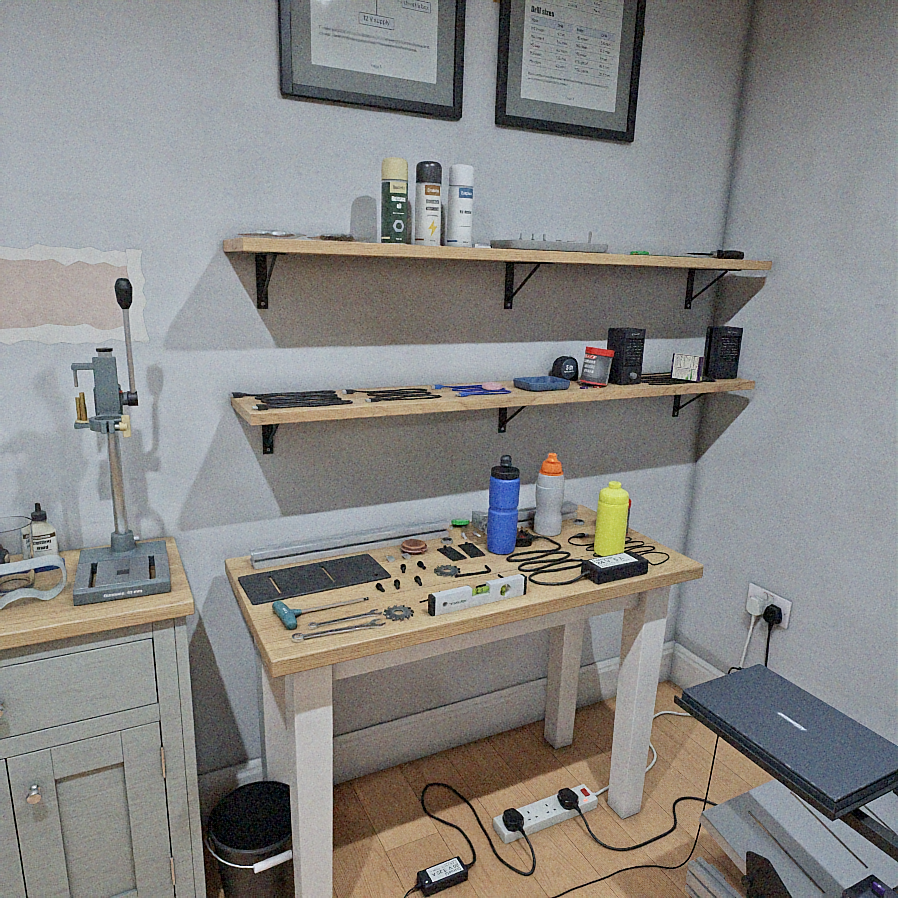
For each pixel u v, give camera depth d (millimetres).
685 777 2010
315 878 1429
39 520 1402
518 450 1975
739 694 1354
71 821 1309
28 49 1266
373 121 1575
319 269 1599
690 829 1821
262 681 1603
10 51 1255
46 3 1262
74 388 1431
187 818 1408
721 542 2248
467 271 1770
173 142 1406
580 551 1723
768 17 1933
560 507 1807
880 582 1791
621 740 1815
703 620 2348
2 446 1397
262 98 1460
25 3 1249
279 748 1668
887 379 1730
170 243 1447
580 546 1754
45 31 1271
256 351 1579
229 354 1554
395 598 1450
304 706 1315
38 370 1394
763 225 2006
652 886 1648
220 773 1781
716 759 2089
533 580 1539
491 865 1693
